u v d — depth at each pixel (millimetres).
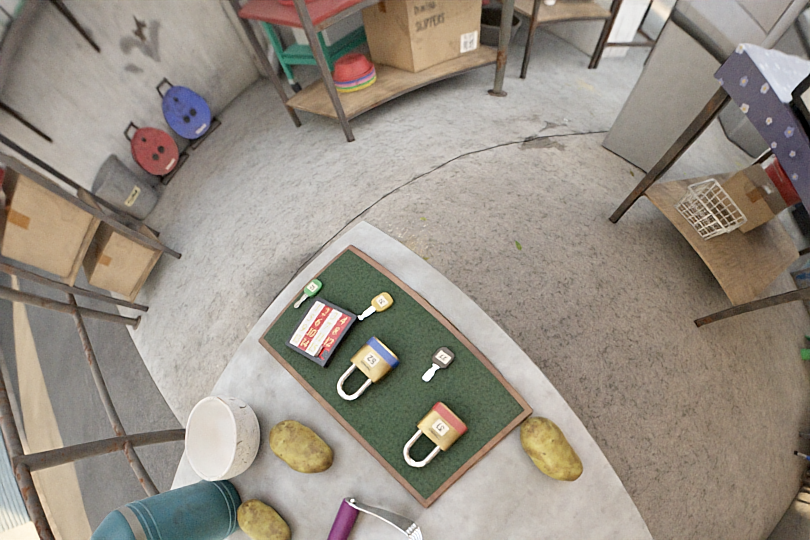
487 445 340
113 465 716
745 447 883
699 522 1014
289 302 244
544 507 385
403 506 376
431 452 327
